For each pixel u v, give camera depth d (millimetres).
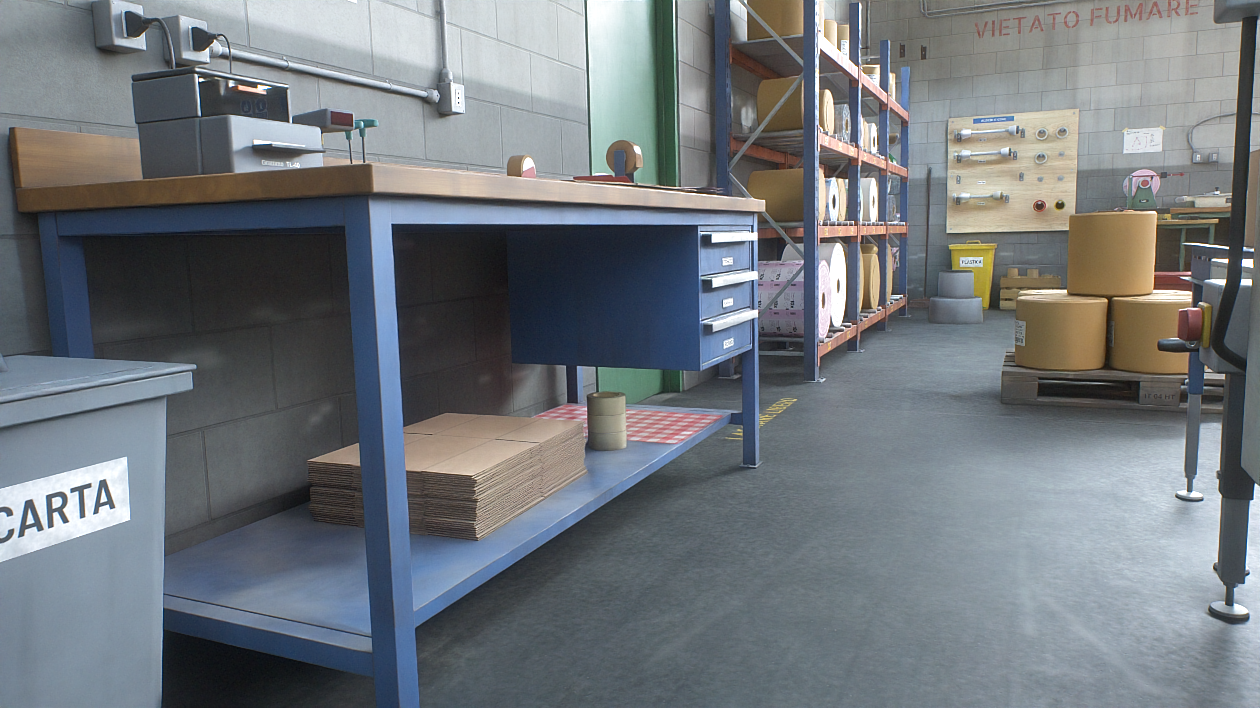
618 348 2527
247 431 1937
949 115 8528
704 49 4527
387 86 2295
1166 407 3626
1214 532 2208
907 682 1517
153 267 1719
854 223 5533
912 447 3142
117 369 1219
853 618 1772
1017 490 2600
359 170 1165
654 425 2774
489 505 1795
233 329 1896
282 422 2028
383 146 2316
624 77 3860
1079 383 4317
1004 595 1864
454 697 1507
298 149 1445
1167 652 1600
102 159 1585
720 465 2967
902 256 7739
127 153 1629
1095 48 7956
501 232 2842
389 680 1278
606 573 2043
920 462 2938
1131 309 3699
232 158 1381
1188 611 1766
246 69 1908
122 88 1651
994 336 6244
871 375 4715
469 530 1757
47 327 1538
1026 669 1551
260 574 1608
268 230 1874
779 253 5759
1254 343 1117
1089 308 3754
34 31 1505
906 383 4444
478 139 2710
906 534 2250
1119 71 7901
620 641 1698
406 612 1284
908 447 3144
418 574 1587
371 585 1270
